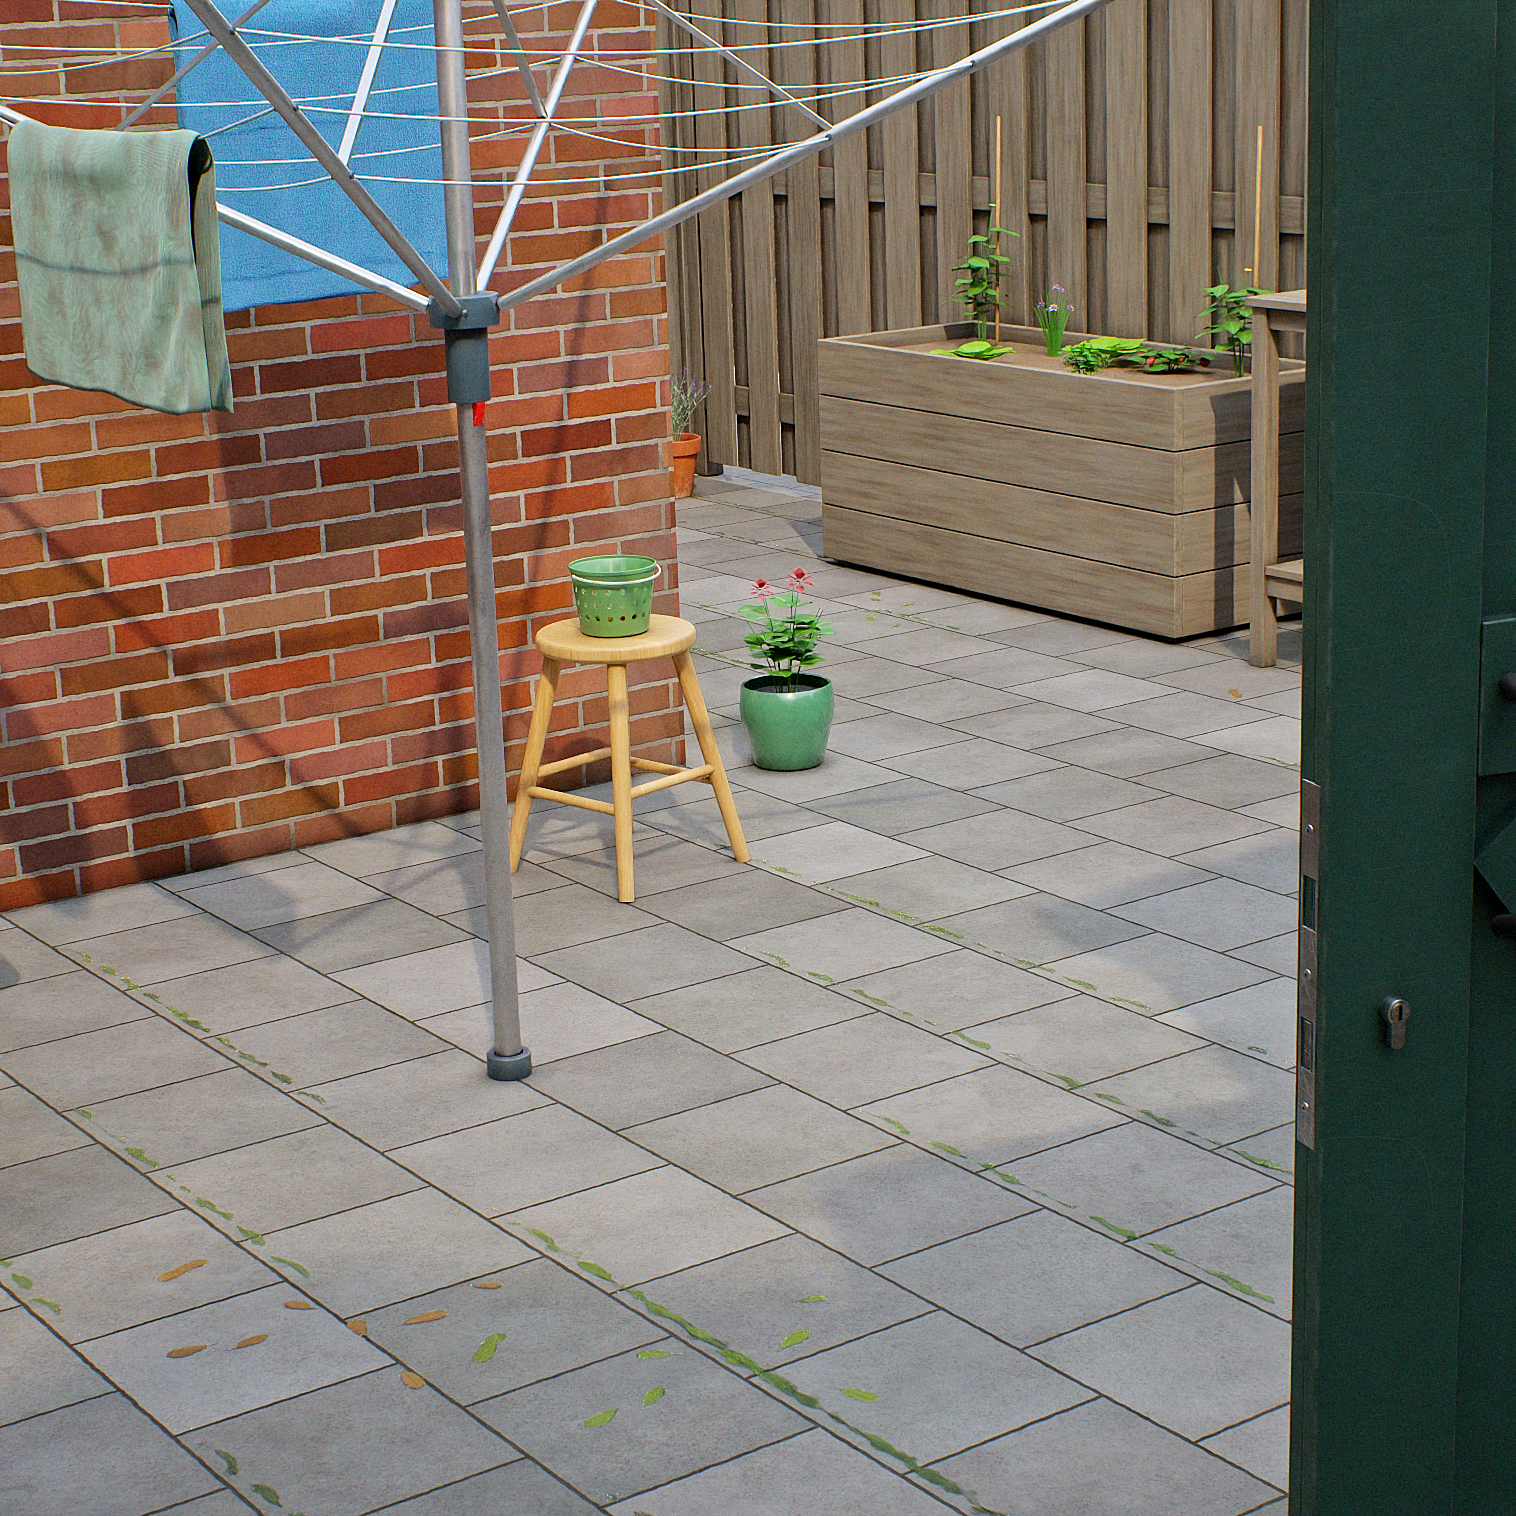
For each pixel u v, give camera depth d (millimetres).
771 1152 4199
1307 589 1811
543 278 4190
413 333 5647
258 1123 4369
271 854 5686
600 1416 3452
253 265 4894
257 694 5603
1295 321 6595
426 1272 3851
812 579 8006
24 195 4076
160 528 5422
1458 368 1783
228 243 4858
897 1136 4239
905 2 8365
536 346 5809
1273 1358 3534
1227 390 7036
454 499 5769
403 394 5660
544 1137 4281
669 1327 3673
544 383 5836
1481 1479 2014
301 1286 3822
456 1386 3539
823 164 8863
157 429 5381
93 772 5438
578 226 5812
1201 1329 3615
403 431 5675
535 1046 4641
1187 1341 3586
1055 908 5213
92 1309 3775
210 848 5608
